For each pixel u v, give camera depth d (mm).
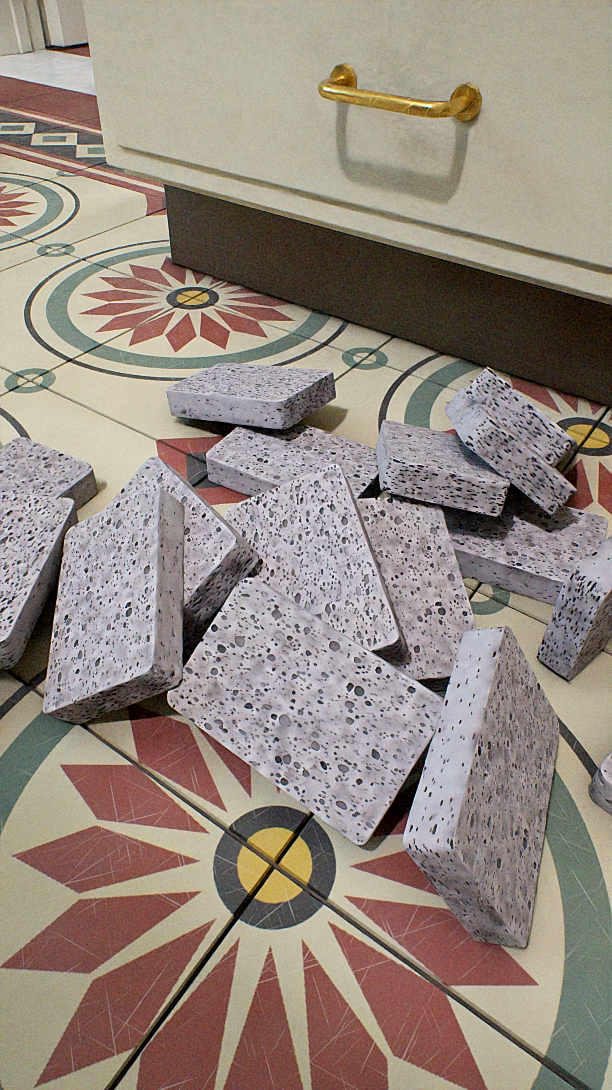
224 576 358
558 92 415
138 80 577
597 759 348
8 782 332
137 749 346
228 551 352
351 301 668
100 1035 261
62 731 352
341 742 308
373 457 490
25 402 567
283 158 541
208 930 287
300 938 286
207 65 534
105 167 1020
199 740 350
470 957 282
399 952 284
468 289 594
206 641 331
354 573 355
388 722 305
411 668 357
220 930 288
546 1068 257
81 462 479
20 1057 255
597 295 469
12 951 280
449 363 629
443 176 479
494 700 294
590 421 566
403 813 325
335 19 464
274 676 321
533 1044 262
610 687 379
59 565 401
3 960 278
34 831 315
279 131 530
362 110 486
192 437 538
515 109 432
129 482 427
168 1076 252
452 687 304
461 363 630
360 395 587
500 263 493
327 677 316
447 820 253
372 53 462
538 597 422
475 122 449
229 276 737
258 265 707
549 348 582
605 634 380
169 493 400
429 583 385
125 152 631
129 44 563
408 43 446
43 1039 259
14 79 1427
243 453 490
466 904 267
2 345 634
